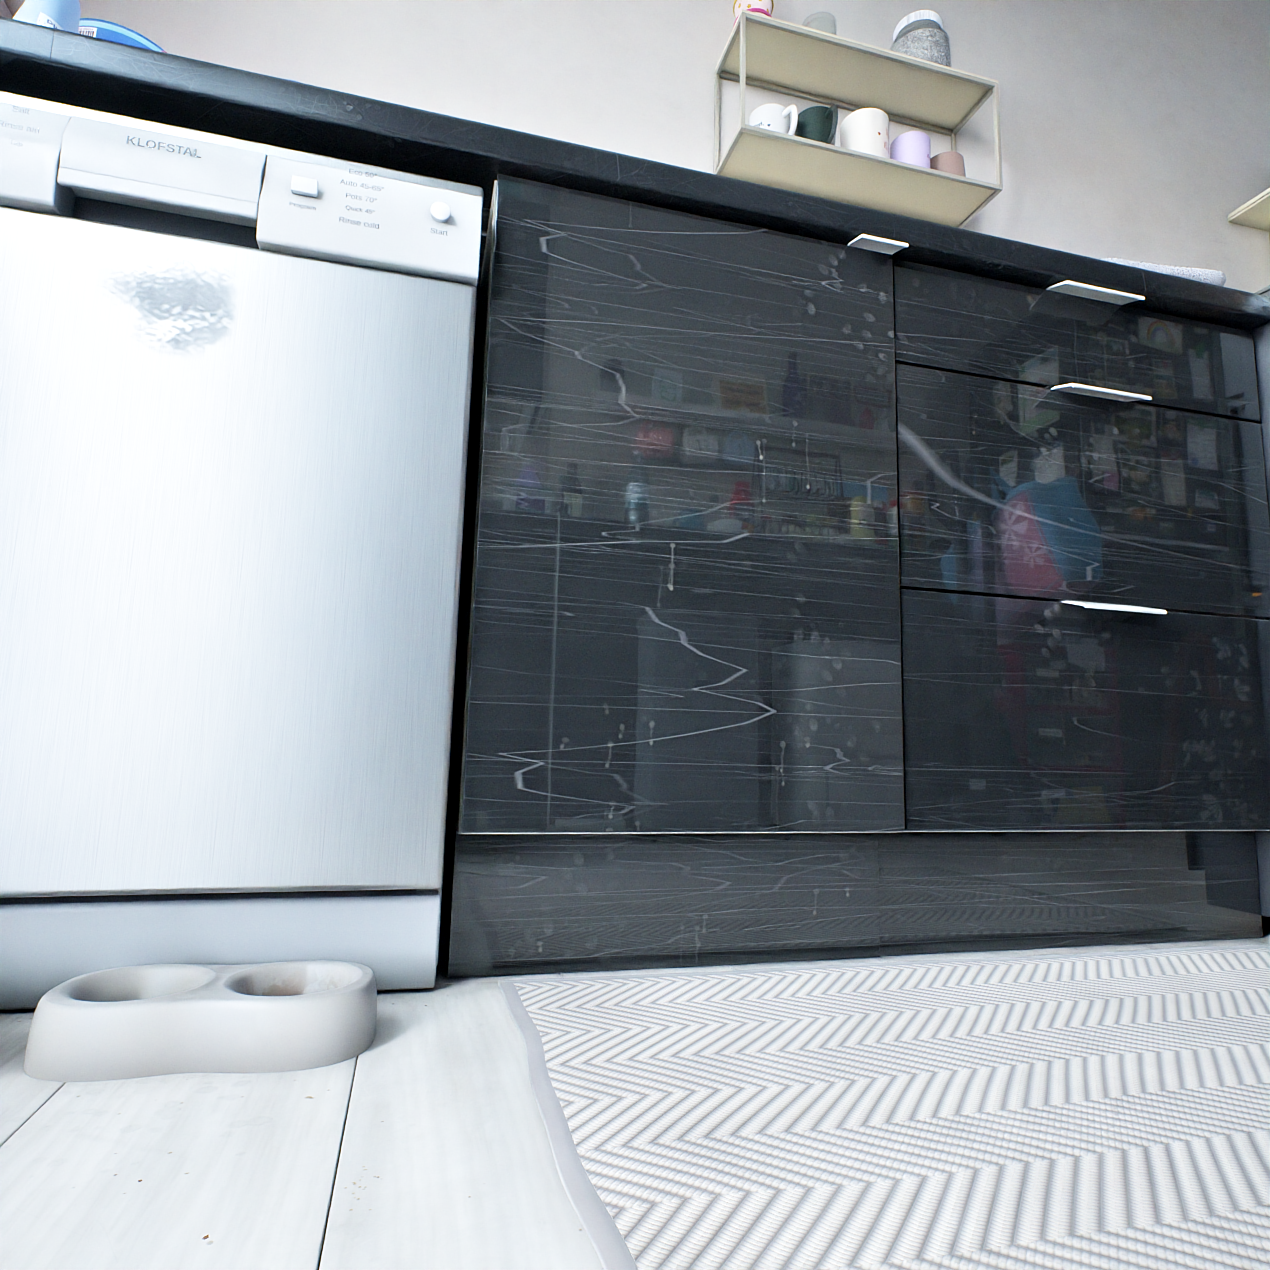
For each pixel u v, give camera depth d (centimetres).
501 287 87.8
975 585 99.8
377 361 80.6
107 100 81.3
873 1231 40.0
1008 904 101.9
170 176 76.8
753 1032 67.9
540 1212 42.0
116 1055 57.1
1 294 72.4
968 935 99.8
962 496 101.0
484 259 103.0
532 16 159.9
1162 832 109.7
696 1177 44.5
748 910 92.2
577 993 77.4
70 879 68.0
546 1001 74.8
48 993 60.3
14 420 71.4
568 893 87.1
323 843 73.5
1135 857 108.0
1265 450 116.3
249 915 73.7
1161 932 107.5
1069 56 197.5
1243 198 207.3
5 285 72.6
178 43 140.9
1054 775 99.1
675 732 86.4
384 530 78.6
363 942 76.4
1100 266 108.7
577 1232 40.4
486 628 82.6
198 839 70.9
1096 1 202.6
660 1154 47.1
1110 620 104.6
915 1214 41.5
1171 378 113.0
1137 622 105.7
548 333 88.6
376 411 79.9
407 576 78.6
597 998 76.0
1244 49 215.0
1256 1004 79.0
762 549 92.0
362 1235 39.7
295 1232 39.8
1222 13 214.6
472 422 107.3
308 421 78.1
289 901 74.7
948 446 101.4
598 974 86.2
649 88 164.9
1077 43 198.9
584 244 91.2
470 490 100.8
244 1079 57.5
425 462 80.5
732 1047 64.4
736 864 92.5
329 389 79.0
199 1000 59.7
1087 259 108.3
